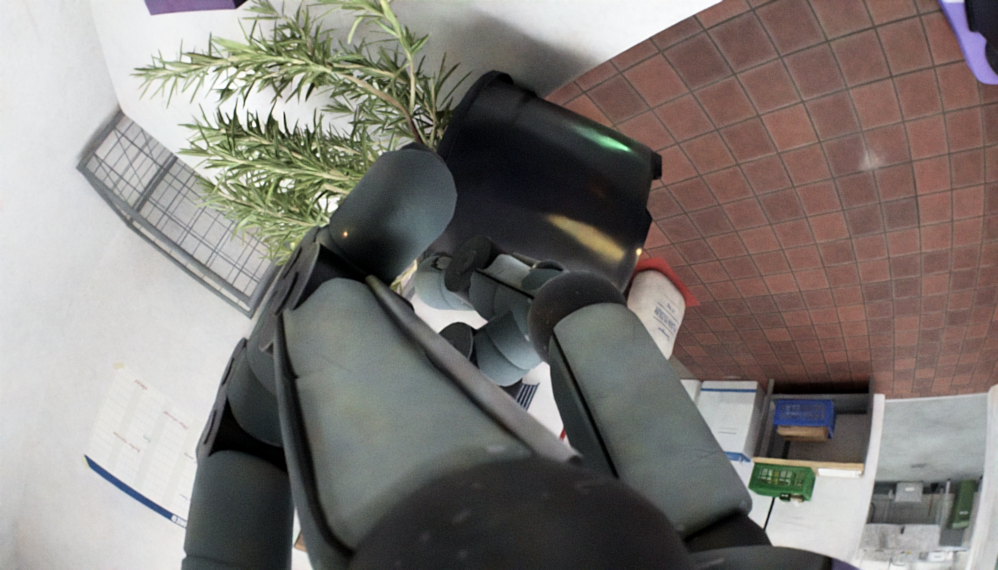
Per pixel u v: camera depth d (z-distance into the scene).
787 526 1.835
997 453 0.788
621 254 0.189
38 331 0.589
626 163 0.189
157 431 0.964
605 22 0.183
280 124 0.397
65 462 0.702
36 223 0.447
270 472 0.055
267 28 0.263
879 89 0.627
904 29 0.444
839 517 1.581
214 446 0.052
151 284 1.010
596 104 1.203
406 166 0.057
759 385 2.380
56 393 0.728
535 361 0.082
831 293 1.368
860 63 0.612
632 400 0.051
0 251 0.334
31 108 0.279
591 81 1.130
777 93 0.848
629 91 1.103
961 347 1.038
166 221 1.017
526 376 1.856
